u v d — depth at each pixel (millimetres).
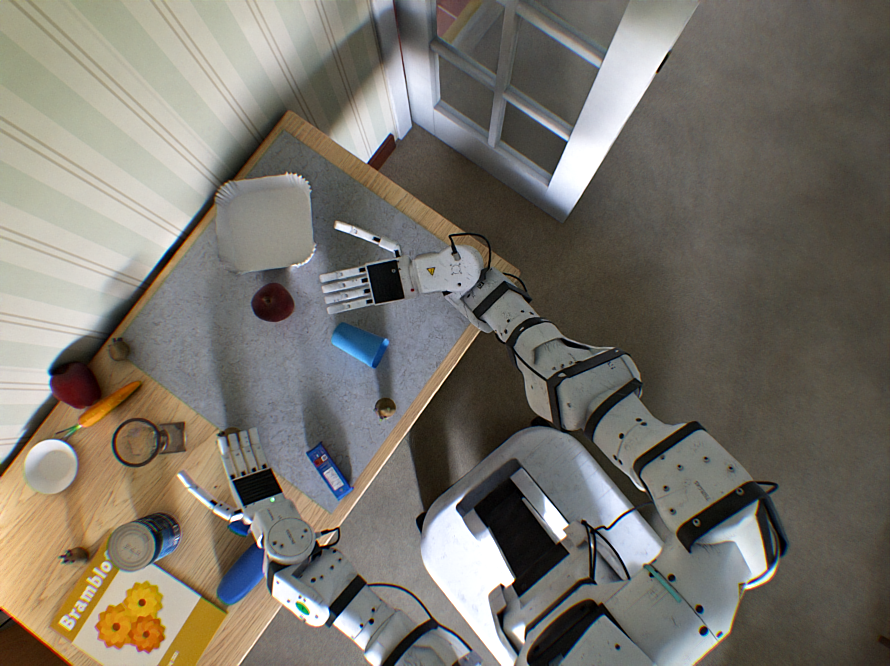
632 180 2096
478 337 2035
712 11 2169
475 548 1589
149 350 1279
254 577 1189
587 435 893
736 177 2096
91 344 1281
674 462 737
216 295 1292
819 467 1979
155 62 954
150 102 998
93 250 1103
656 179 2096
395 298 1150
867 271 2055
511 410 2006
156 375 1273
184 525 1238
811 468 1979
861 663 1907
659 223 2078
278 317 1214
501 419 2002
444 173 2102
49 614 1219
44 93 817
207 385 1270
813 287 2050
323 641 1923
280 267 1298
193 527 1238
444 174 2102
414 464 1986
